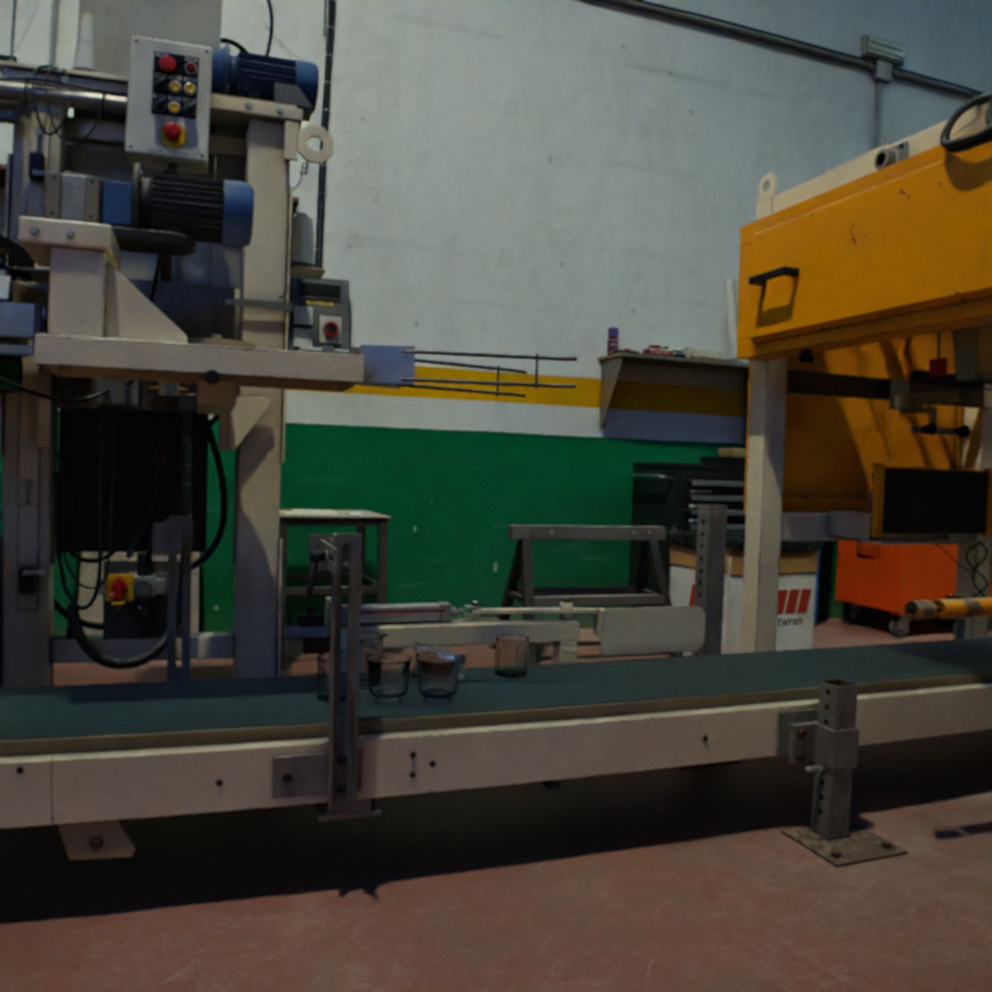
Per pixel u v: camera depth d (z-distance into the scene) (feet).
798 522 8.913
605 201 14.355
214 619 12.507
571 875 5.608
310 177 12.707
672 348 14.499
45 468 6.730
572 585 14.435
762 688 6.458
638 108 14.496
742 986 4.381
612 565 14.674
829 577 16.262
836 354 9.347
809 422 9.257
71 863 5.460
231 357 5.320
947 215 6.002
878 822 6.570
